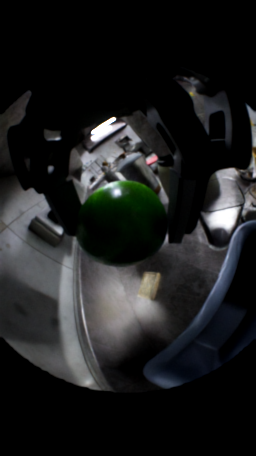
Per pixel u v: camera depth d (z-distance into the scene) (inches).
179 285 7.56
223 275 2.42
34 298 3.56
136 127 6.71
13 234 5.06
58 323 3.42
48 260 7.14
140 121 5.82
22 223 6.70
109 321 5.50
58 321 3.56
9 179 6.79
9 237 4.51
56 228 8.77
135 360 2.64
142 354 3.40
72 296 6.32
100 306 6.37
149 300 8.31
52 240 8.54
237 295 3.42
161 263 10.17
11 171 6.72
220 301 2.13
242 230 2.60
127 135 153.99
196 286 6.50
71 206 2.50
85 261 9.88
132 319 7.10
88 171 179.74
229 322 2.40
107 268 12.12
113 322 5.62
